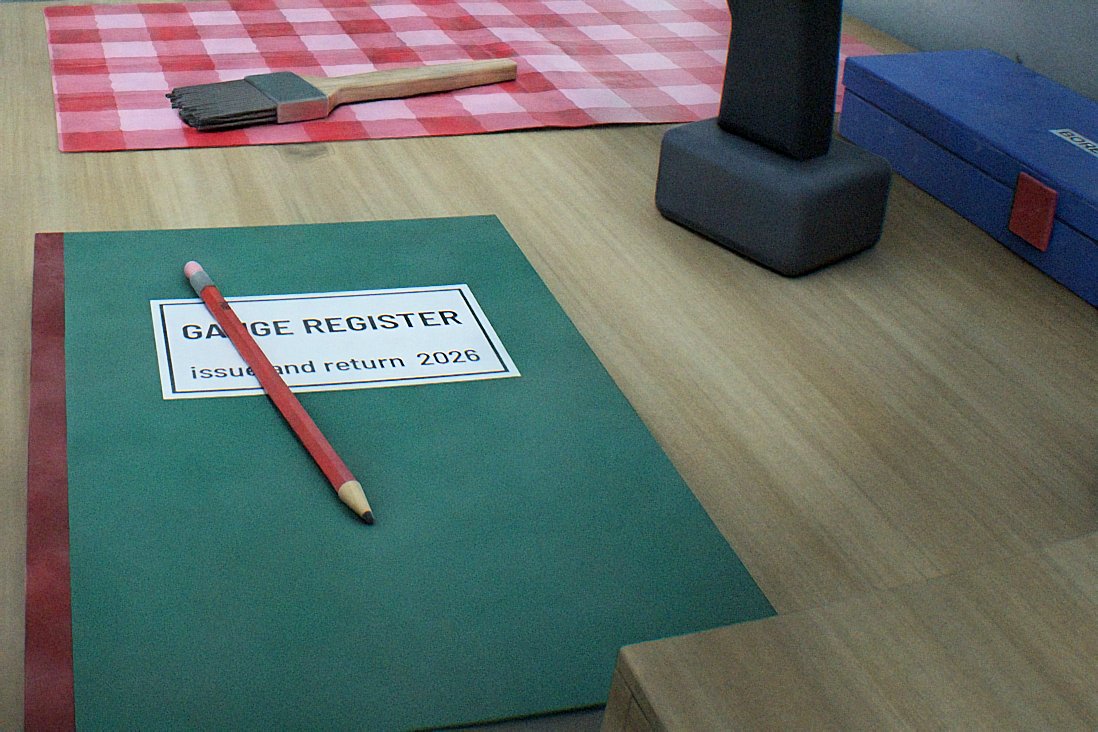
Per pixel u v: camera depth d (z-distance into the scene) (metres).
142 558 0.367
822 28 0.585
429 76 0.816
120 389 0.456
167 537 0.376
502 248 0.567
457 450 0.421
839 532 0.401
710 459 0.447
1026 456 0.433
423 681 0.318
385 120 0.777
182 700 0.311
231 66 0.868
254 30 0.946
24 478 0.439
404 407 0.447
